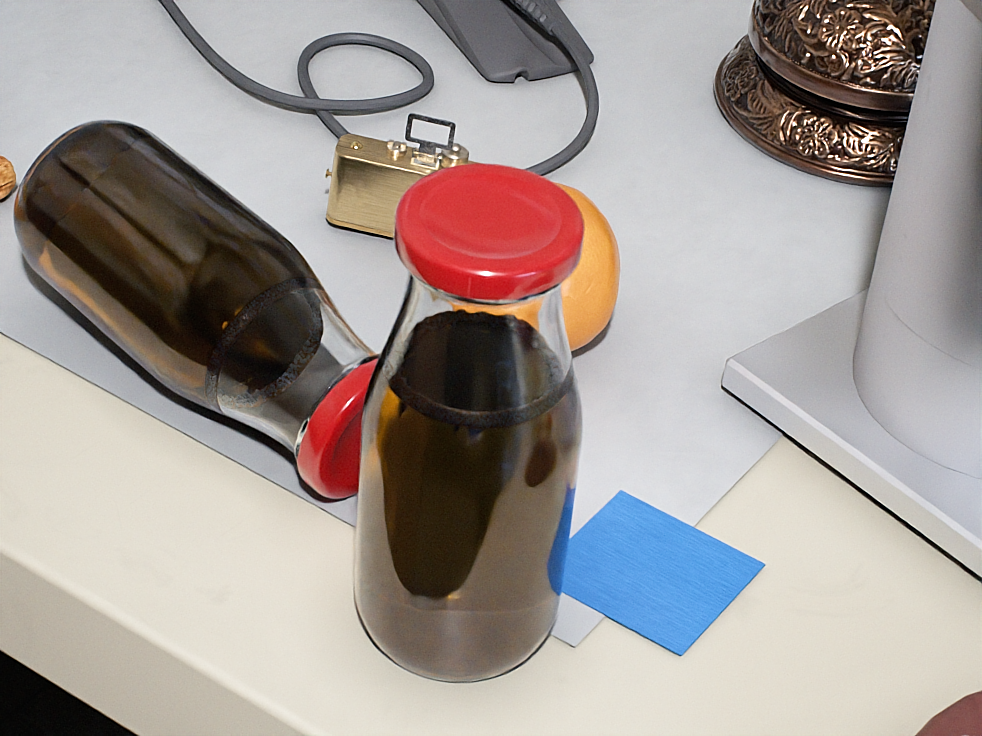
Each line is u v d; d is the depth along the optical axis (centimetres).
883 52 83.7
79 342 74.5
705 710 64.6
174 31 89.6
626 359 76.3
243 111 85.7
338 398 66.9
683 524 70.3
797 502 71.8
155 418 72.1
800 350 75.2
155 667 65.6
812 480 72.6
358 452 68.6
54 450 70.6
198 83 86.9
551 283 56.6
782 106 86.1
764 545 70.1
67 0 90.7
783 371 74.3
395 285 78.3
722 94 88.7
